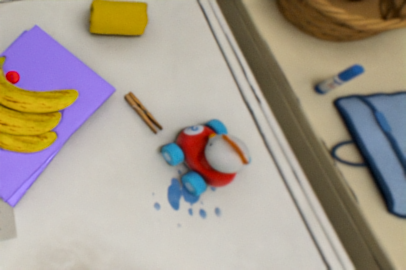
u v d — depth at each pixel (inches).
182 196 18.05
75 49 21.87
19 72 20.39
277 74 21.51
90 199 18.04
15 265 16.82
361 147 18.68
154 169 18.65
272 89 22.13
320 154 19.50
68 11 23.12
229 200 17.94
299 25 22.05
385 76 20.86
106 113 20.03
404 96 19.95
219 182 17.16
